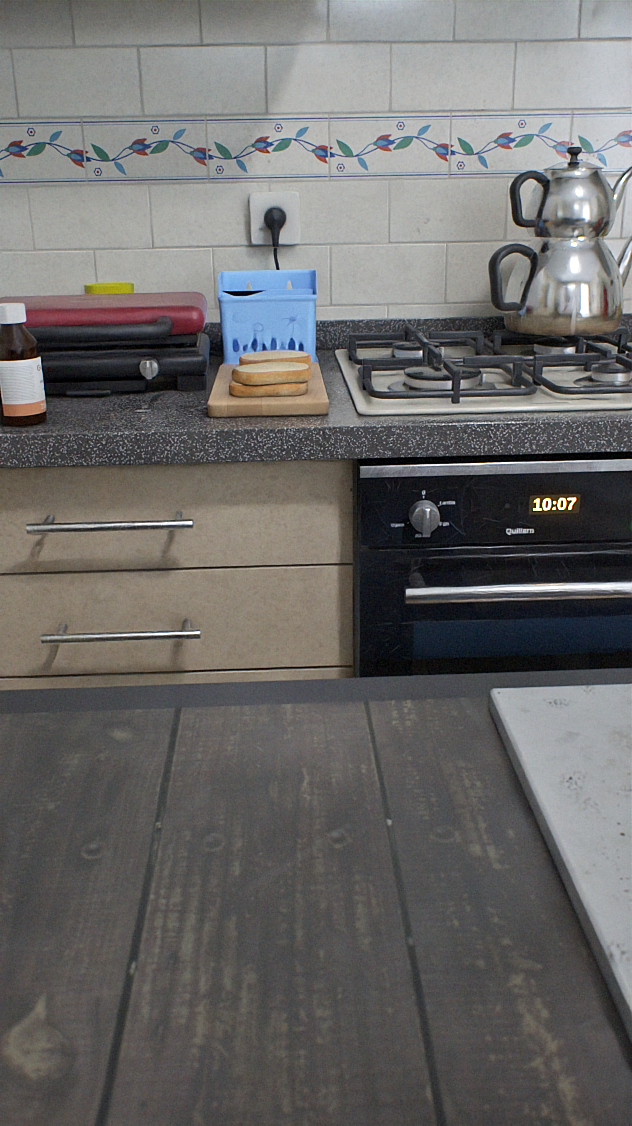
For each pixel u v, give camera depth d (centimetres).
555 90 154.4
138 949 31.6
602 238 142.1
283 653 124.8
